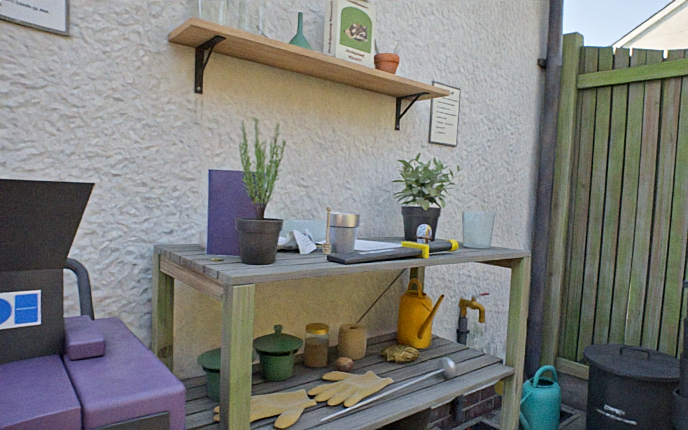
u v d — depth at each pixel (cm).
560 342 228.0
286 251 105.0
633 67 199.2
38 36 91.2
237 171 92.9
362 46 131.9
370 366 127.1
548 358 228.2
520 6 201.5
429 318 133.8
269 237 84.1
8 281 62.1
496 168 199.1
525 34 205.5
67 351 64.9
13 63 89.1
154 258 104.9
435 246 109.5
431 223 142.4
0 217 59.6
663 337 192.3
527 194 217.1
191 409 97.4
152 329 106.5
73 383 58.2
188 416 94.3
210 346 120.8
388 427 139.5
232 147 120.3
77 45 95.7
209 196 93.4
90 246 100.6
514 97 203.5
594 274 215.3
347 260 89.4
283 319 134.7
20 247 62.1
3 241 60.6
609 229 210.1
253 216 93.3
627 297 204.0
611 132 209.1
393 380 118.4
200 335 118.8
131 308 107.3
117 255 104.5
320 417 97.1
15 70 89.3
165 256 98.8
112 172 102.4
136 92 104.3
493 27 189.6
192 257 89.9
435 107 169.5
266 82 125.2
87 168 99.1
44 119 93.0
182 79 110.8
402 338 145.5
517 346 130.9
